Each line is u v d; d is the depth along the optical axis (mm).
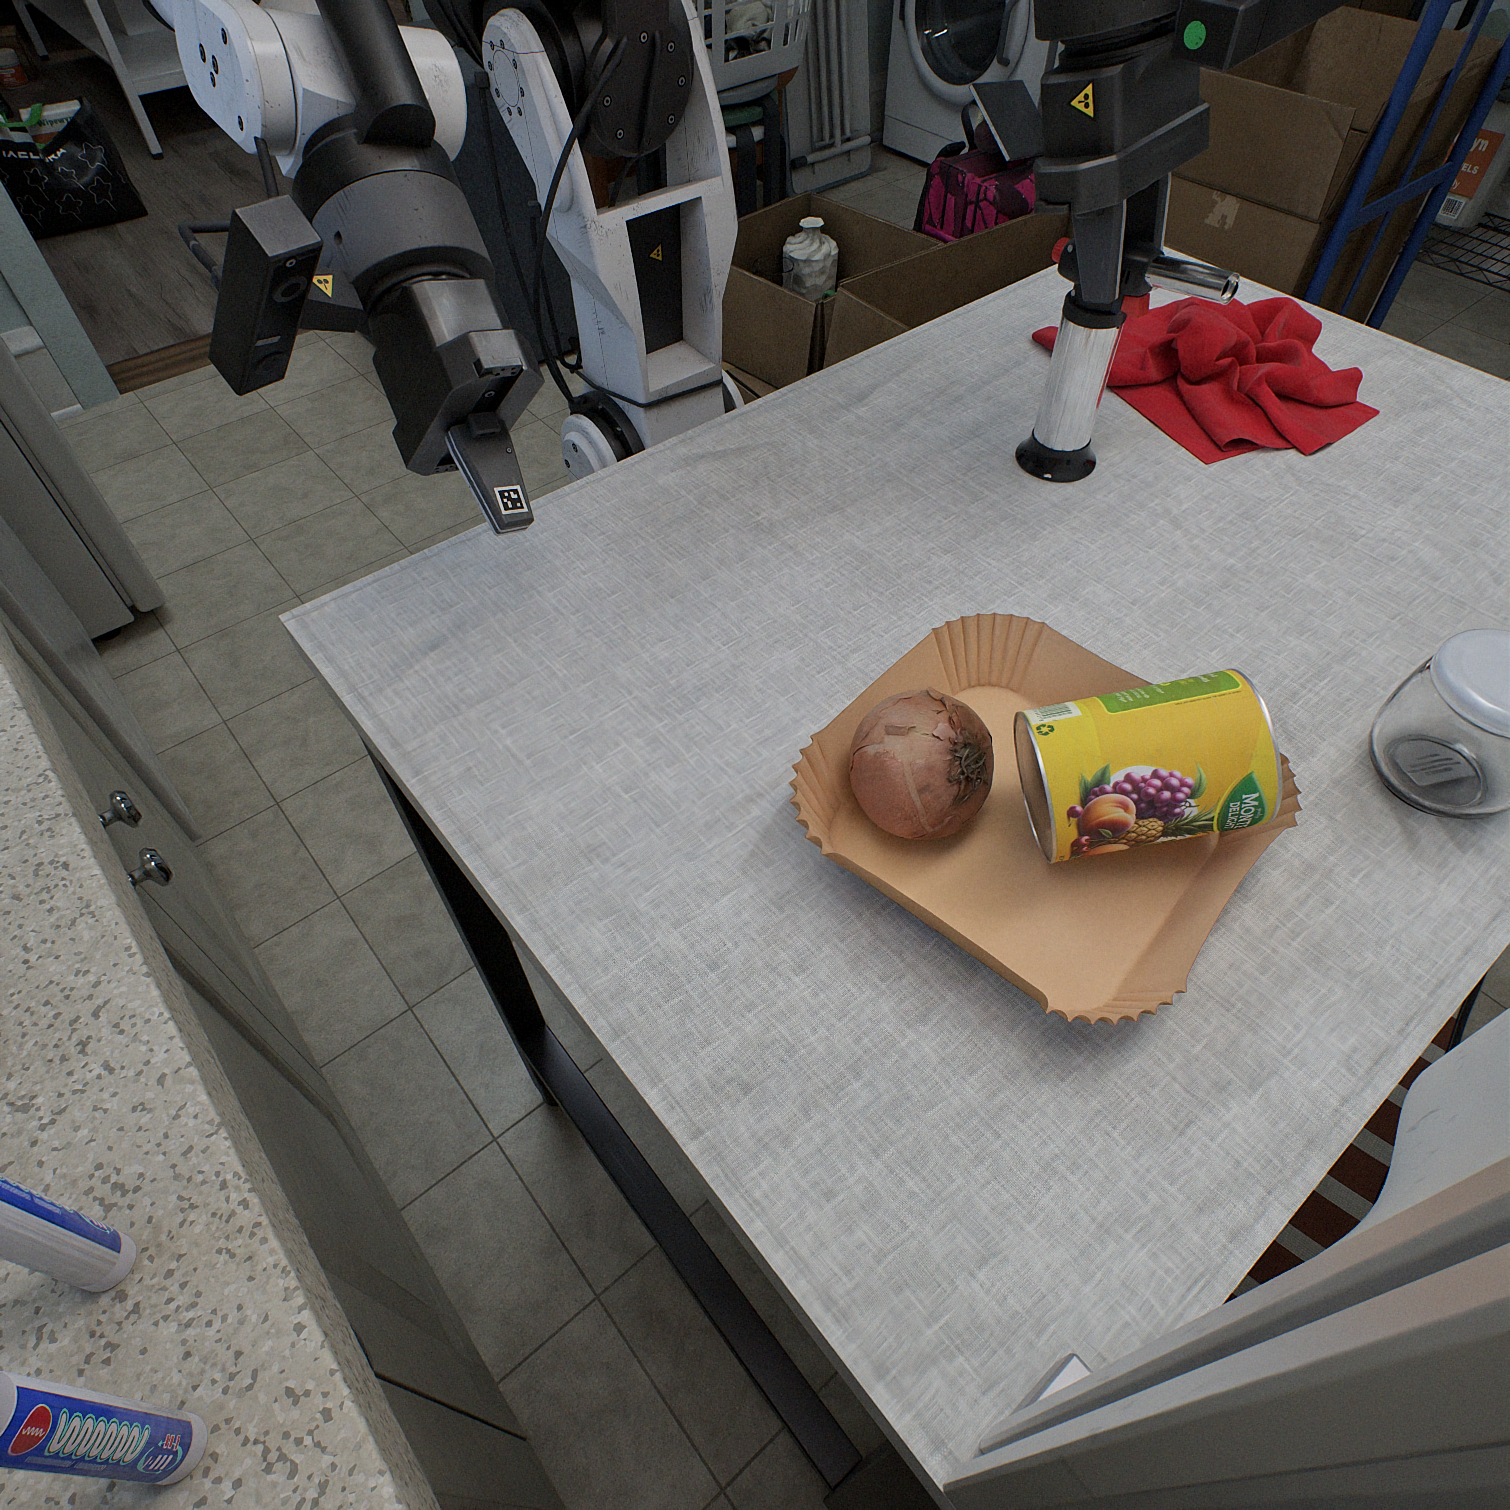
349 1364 288
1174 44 449
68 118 2811
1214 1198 387
